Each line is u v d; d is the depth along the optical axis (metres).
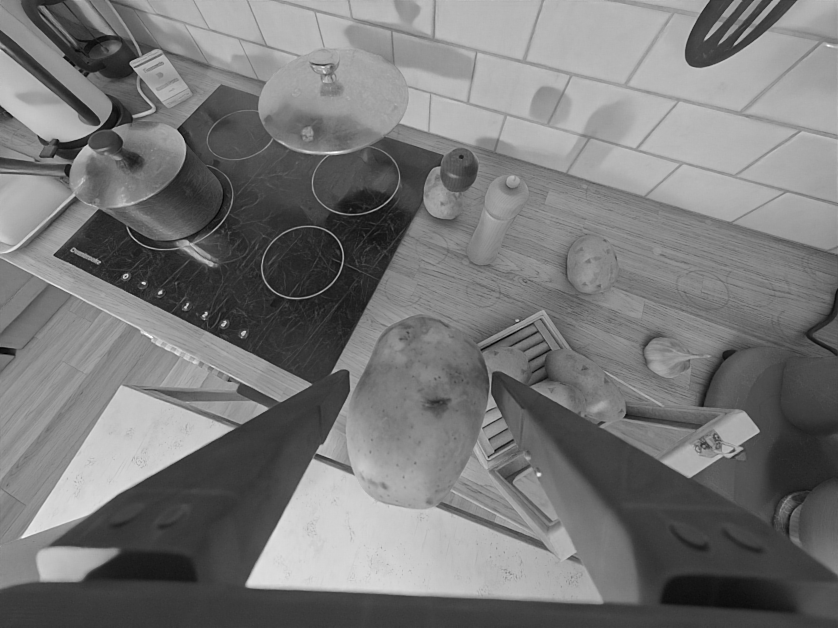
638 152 0.445
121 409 0.464
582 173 0.512
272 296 0.453
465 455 0.119
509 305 0.443
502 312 0.440
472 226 0.495
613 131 0.432
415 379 0.124
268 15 0.499
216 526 0.051
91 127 0.547
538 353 0.398
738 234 0.475
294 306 0.446
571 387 0.294
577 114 0.432
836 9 0.268
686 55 0.295
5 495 1.180
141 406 0.465
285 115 0.359
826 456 0.332
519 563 0.382
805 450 0.335
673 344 0.377
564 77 0.399
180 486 0.059
